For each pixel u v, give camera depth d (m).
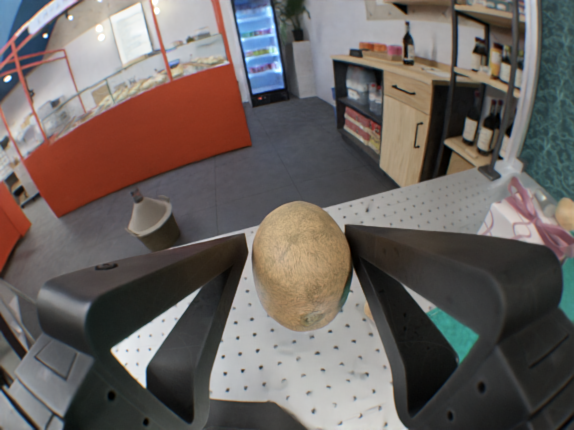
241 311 0.335
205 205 1.740
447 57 0.998
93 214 1.982
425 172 1.190
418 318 0.055
